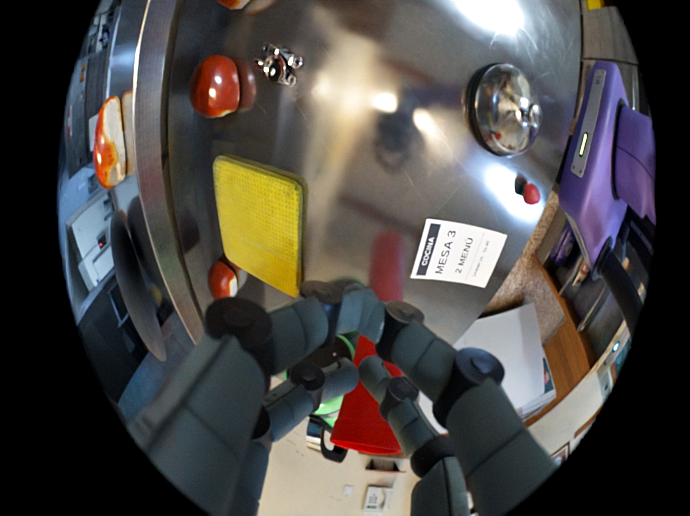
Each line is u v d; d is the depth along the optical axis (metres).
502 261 0.220
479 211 0.208
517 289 1.198
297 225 0.248
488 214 0.206
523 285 1.174
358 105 0.202
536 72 0.138
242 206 0.258
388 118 0.200
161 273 0.141
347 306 0.065
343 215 0.246
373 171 0.221
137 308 0.125
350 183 0.231
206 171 0.279
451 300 0.257
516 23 0.127
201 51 0.210
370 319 0.065
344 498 0.472
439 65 0.171
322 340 0.052
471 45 0.155
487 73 0.140
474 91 0.159
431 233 0.225
